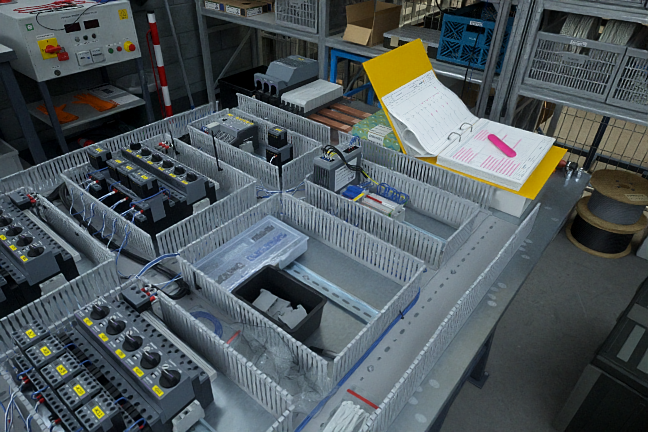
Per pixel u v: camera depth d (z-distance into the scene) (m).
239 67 4.006
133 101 2.756
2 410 0.663
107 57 2.468
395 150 1.217
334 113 1.448
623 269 2.254
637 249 2.381
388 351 0.762
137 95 3.047
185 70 3.586
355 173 1.121
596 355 1.344
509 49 2.054
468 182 1.088
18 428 0.642
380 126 1.270
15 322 0.724
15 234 0.844
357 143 1.256
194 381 0.625
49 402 0.592
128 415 0.579
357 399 0.689
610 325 1.958
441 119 1.245
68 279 0.863
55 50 2.217
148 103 2.771
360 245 0.988
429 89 1.308
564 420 1.520
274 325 0.704
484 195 1.119
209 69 3.550
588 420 1.451
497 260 0.847
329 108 1.511
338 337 0.786
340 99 1.530
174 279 0.866
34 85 2.788
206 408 0.674
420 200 1.080
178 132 1.376
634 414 1.322
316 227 0.986
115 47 2.481
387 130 1.250
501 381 1.722
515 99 2.136
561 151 1.223
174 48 3.435
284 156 1.196
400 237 0.949
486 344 1.477
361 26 2.689
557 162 1.172
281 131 1.163
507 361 1.796
